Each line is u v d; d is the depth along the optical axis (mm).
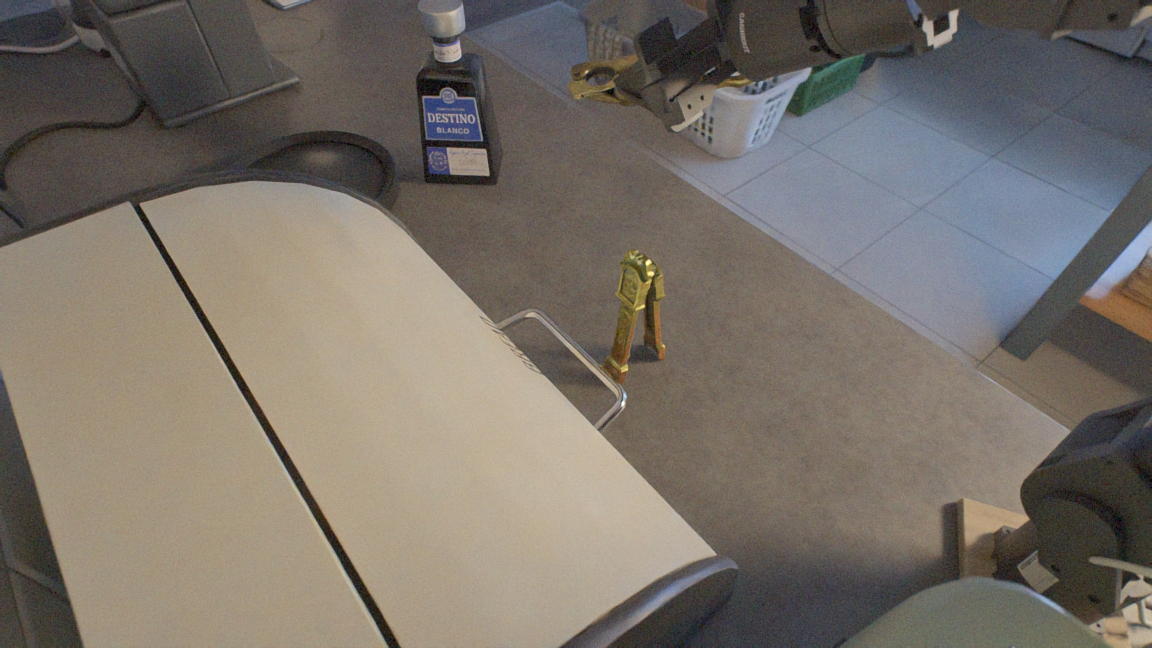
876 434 498
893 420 506
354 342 334
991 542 434
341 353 326
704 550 331
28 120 778
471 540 262
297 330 331
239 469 273
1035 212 2094
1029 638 225
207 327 391
